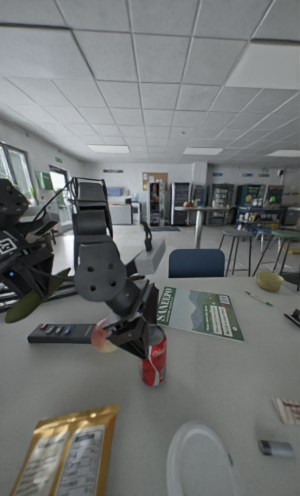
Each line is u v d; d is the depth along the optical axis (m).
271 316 0.496
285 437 0.241
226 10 1.208
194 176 6.110
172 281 0.705
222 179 6.549
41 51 1.539
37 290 0.285
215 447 0.173
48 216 0.367
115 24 1.312
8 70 1.770
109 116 2.755
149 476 0.206
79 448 0.202
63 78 1.880
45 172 3.968
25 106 2.482
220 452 0.169
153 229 5.673
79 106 2.474
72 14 1.244
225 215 6.321
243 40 1.434
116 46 1.499
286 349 0.385
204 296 0.587
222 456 0.167
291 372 0.334
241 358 0.362
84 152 4.862
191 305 0.536
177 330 0.439
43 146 3.901
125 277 0.180
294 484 0.201
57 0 1.162
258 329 0.445
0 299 0.542
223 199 6.381
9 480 0.202
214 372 0.332
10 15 1.255
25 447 0.229
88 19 1.277
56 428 0.228
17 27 1.330
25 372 0.329
